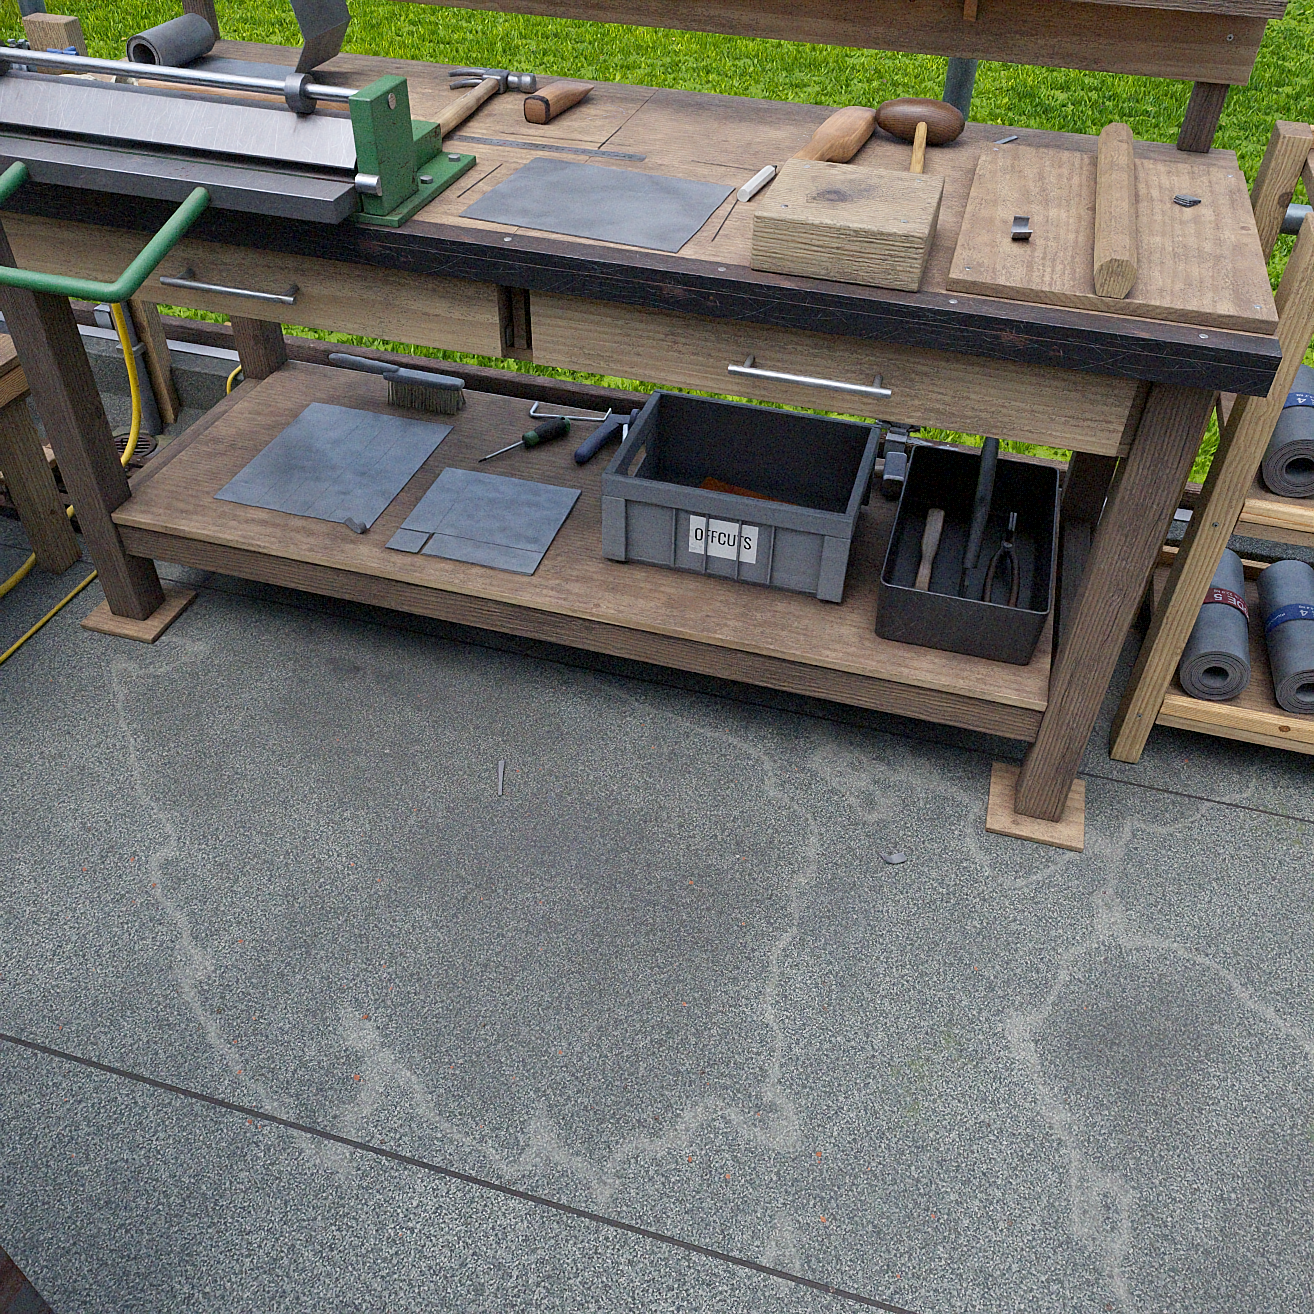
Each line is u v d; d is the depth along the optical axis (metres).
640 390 8.036
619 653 1.922
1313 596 2.006
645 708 2.071
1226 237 1.477
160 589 2.222
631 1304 1.336
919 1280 1.366
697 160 1.698
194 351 2.699
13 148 1.524
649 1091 1.533
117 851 1.808
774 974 1.670
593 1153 1.469
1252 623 2.096
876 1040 1.595
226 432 2.256
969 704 1.786
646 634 1.880
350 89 1.437
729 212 1.547
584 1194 1.431
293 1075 1.539
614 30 14.903
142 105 1.514
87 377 1.926
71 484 2.017
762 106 1.896
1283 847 1.866
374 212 1.479
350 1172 1.441
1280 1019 1.634
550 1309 1.330
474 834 1.848
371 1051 1.566
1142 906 1.773
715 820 1.881
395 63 2.028
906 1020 1.619
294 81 1.439
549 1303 1.335
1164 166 1.670
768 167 1.635
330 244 1.513
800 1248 1.389
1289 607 1.986
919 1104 1.528
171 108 1.506
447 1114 1.503
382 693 2.084
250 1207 1.407
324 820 1.863
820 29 1.795
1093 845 1.860
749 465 2.105
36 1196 1.412
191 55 1.958
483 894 1.762
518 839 1.843
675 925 1.728
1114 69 1.721
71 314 1.865
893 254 1.352
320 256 1.529
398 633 2.207
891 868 1.817
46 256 1.689
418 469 2.175
